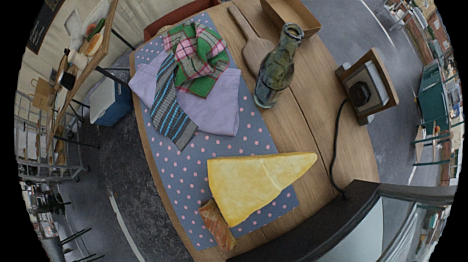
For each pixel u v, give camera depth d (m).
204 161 0.302
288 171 0.193
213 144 0.308
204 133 0.312
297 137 0.311
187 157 0.304
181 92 0.323
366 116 0.280
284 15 0.345
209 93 0.318
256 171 0.192
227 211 0.181
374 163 0.295
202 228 0.277
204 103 0.315
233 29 0.359
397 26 1.472
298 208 0.285
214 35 0.326
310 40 0.355
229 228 0.278
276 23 0.340
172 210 0.286
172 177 0.296
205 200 0.289
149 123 0.316
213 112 0.305
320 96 0.327
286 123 0.316
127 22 0.762
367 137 0.308
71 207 0.866
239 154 0.304
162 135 0.312
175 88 0.311
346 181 0.291
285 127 0.315
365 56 0.215
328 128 0.314
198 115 0.308
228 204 0.183
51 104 0.343
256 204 0.184
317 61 0.343
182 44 0.322
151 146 0.308
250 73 0.336
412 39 1.473
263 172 0.192
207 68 0.295
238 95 0.324
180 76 0.290
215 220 0.255
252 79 0.333
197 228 0.277
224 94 0.308
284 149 0.308
